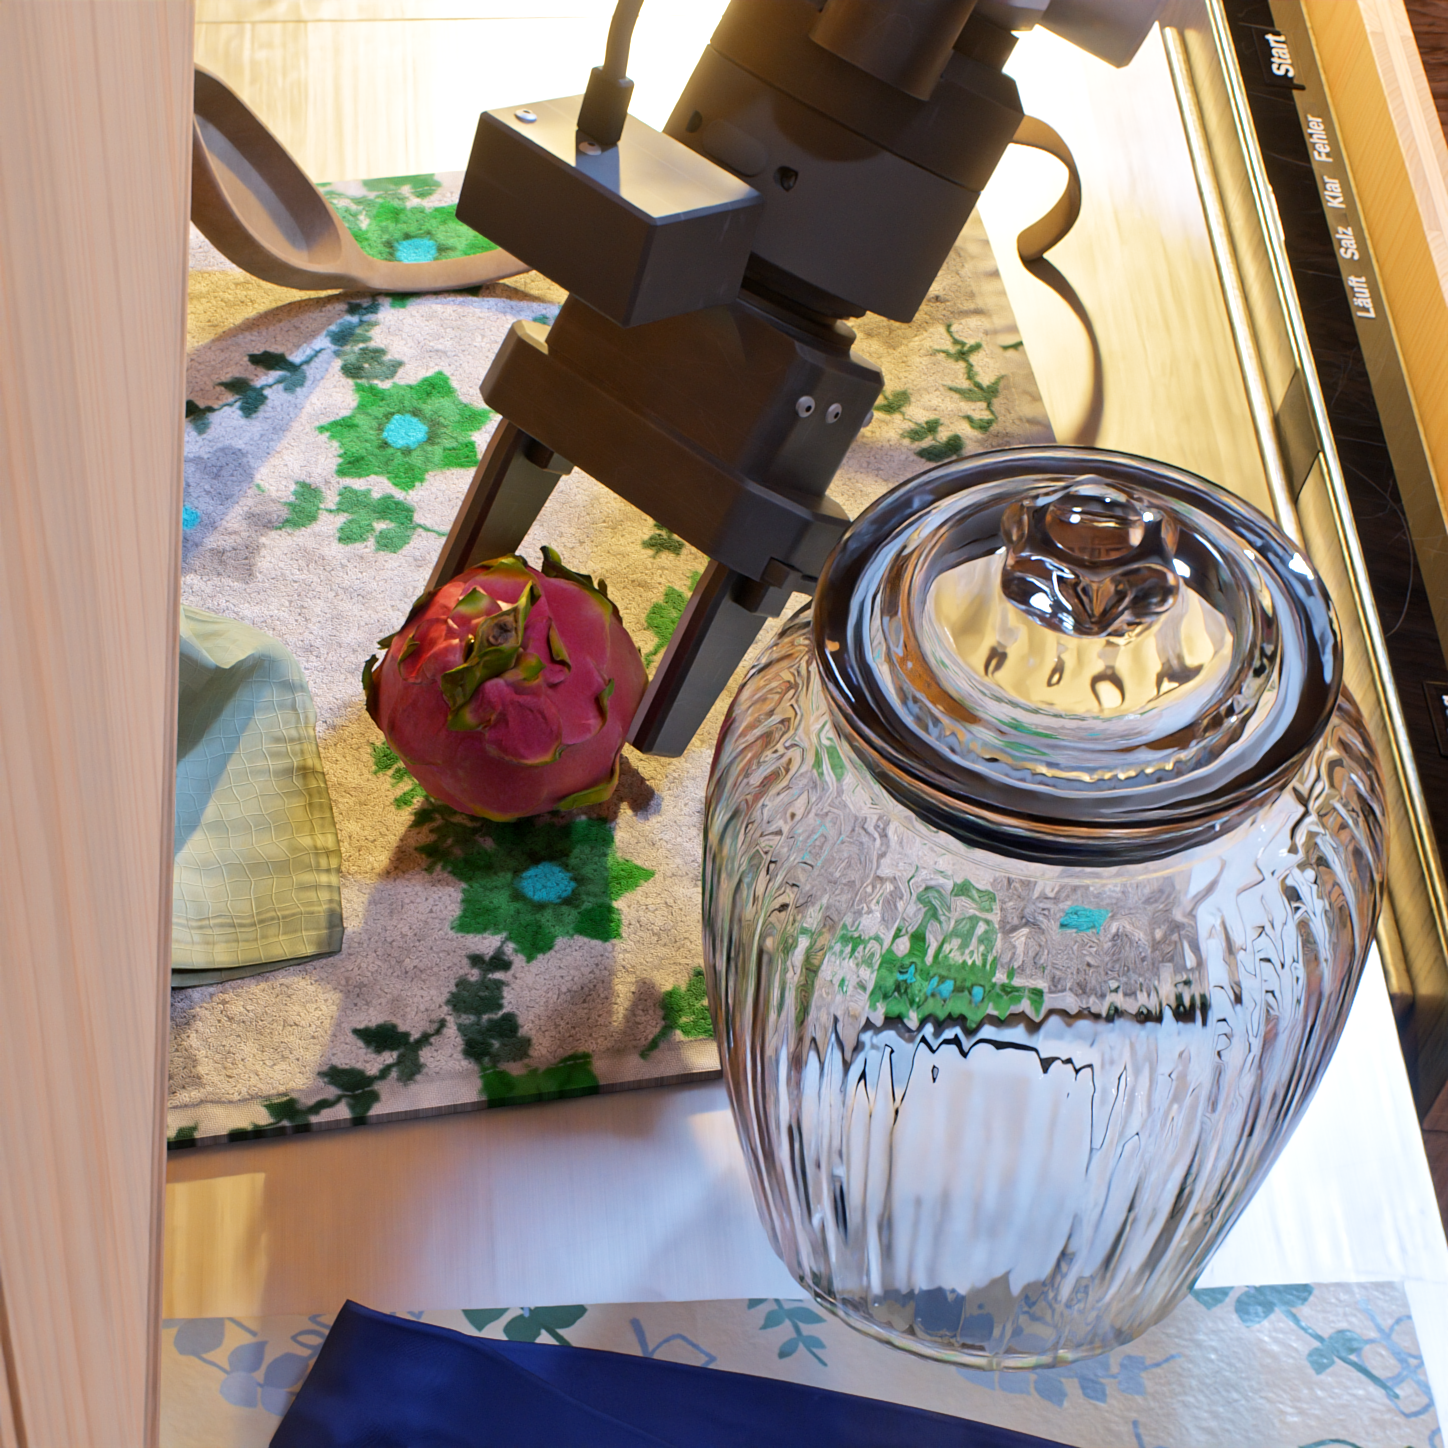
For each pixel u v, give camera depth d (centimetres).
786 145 107.0
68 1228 33.3
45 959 31.7
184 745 117.0
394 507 124.7
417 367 129.0
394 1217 107.0
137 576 44.5
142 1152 43.0
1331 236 147.9
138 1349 41.6
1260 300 148.1
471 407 127.8
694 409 110.4
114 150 42.3
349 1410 98.4
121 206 43.2
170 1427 102.4
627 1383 103.1
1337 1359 104.3
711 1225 107.0
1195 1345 104.5
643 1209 107.3
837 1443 102.1
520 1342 104.0
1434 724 131.0
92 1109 36.2
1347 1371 104.1
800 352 108.6
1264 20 156.5
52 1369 31.5
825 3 106.5
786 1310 105.0
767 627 121.4
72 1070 34.1
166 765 49.2
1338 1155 108.9
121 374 42.6
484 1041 110.5
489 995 111.6
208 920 112.9
